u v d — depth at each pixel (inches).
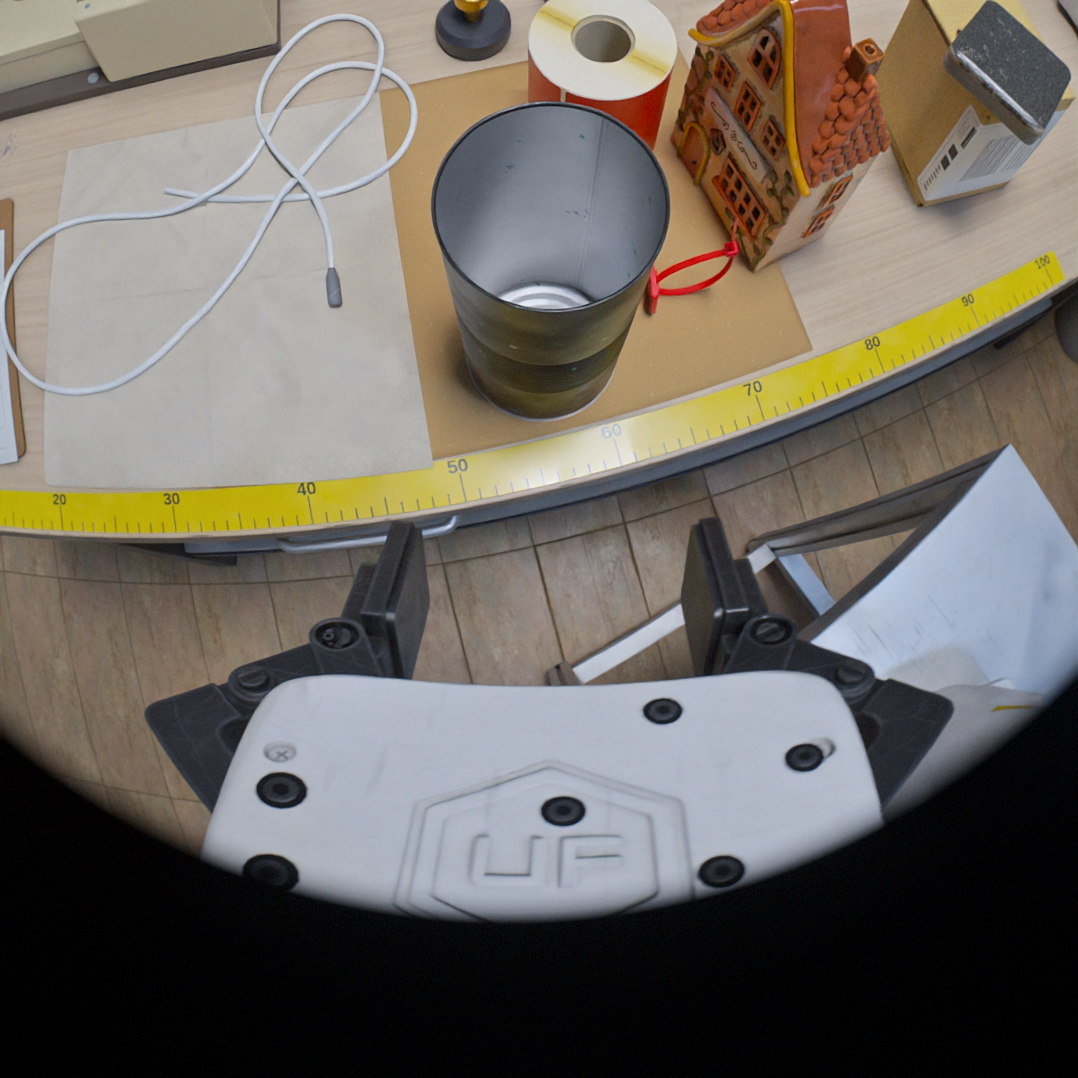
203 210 20.99
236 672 4.17
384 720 3.23
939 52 18.54
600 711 3.30
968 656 14.23
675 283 19.46
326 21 25.30
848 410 41.12
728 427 16.95
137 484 15.90
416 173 21.73
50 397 17.15
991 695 11.86
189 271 19.75
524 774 2.79
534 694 3.50
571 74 18.48
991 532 16.83
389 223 20.73
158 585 41.65
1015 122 15.63
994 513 17.21
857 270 19.36
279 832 2.14
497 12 24.28
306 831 2.19
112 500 15.55
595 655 35.77
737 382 17.70
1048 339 50.47
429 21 25.31
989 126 16.84
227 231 20.55
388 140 22.44
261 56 24.47
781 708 3.07
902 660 14.76
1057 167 20.98
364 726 3.16
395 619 4.94
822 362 17.79
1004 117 15.91
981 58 16.38
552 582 43.30
